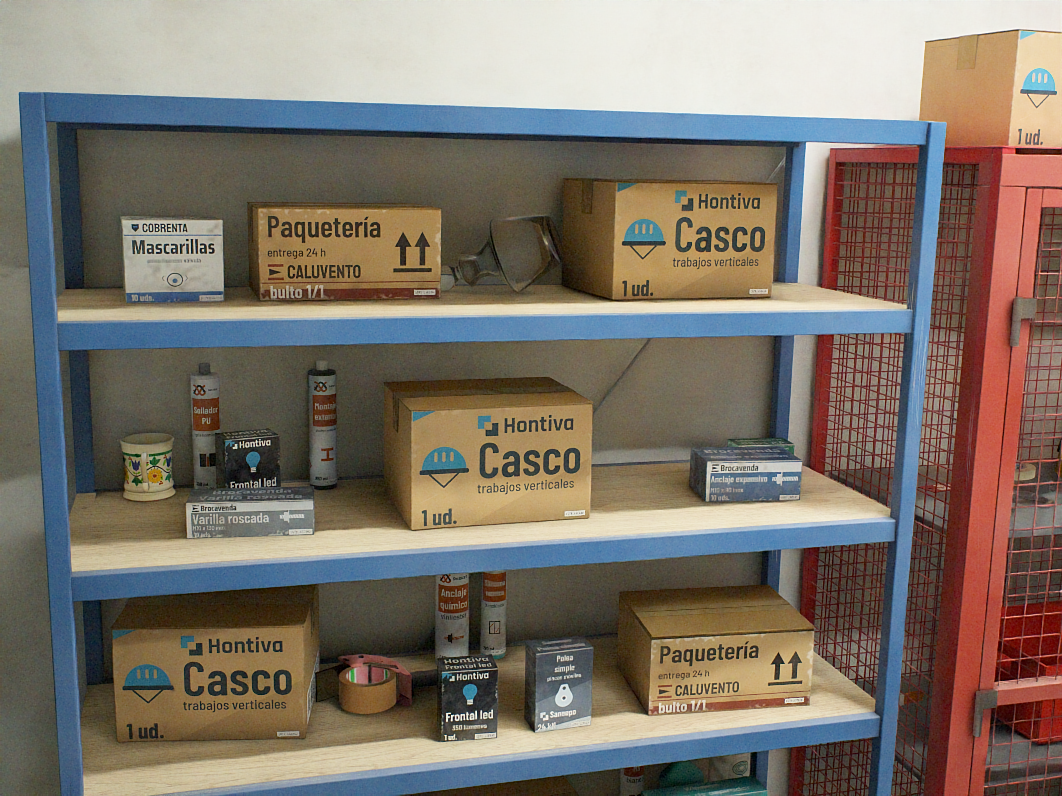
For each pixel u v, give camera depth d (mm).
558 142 2295
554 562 1902
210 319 1704
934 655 2758
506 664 2319
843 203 2481
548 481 1997
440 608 2276
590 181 2100
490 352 2337
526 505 1994
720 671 2122
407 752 1967
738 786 2305
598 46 2281
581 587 2485
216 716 1982
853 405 2537
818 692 2223
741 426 2514
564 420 1986
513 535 1933
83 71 2049
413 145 2222
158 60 2078
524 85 2257
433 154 2235
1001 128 2108
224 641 1959
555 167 2302
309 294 1946
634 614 2193
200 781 1862
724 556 2561
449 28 2200
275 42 2124
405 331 1767
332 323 1736
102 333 1654
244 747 1972
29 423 2133
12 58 2016
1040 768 2278
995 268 1948
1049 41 2086
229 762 1922
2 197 2052
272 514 1898
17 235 2070
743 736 2058
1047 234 2627
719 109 2370
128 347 1666
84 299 1908
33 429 2136
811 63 2404
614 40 2287
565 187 2223
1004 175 1920
